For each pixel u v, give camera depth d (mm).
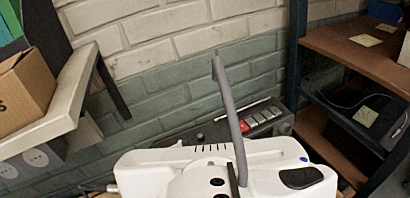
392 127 526
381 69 366
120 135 549
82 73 240
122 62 442
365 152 507
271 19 562
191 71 544
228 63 582
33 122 156
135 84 489
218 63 102
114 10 371
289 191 97
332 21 688
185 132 523
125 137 561
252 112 522
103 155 560
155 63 483
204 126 531
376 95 667
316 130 735
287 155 172
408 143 305
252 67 632
